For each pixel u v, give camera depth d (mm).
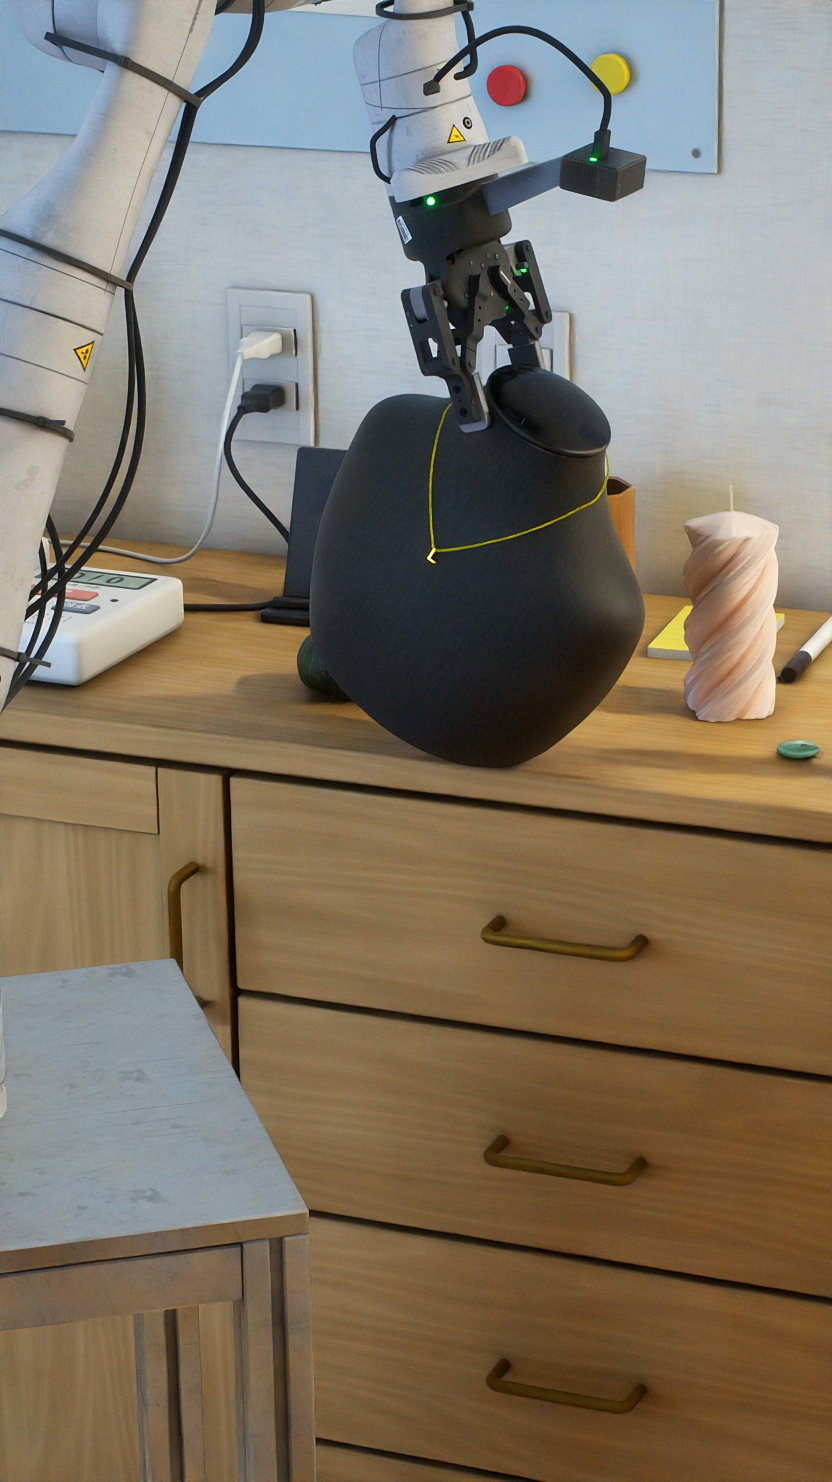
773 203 2983
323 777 2779
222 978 2865
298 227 3144
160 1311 2665
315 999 2842
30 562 2282
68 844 2888
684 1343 2811
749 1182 2748
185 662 2965
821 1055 2695
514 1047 2788
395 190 2515
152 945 2888
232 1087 2421
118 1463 3053
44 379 2251
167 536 3281
